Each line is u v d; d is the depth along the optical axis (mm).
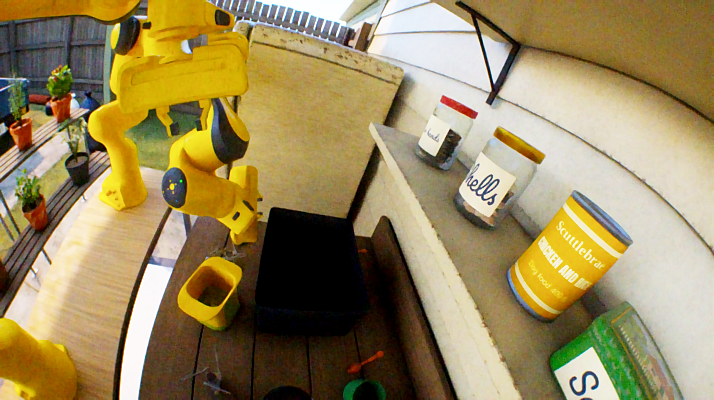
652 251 161
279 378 385
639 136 189
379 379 458
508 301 188
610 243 132
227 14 252
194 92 253
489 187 266
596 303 218
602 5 121
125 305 384
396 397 430
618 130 219
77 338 214
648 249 166
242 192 489
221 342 392
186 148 367
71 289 283
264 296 506
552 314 172
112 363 250
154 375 257
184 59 221
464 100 564
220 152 383
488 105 484
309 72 721
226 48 248
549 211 313
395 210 821
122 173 553
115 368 248
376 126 499
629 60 163
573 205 165
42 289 193
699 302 79
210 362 346
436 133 392
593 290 220
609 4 111
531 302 181
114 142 474
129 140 560
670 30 66
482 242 260
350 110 830
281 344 449
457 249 230
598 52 209
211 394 295
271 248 622
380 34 1483
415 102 801
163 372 274
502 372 129
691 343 68
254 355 405
